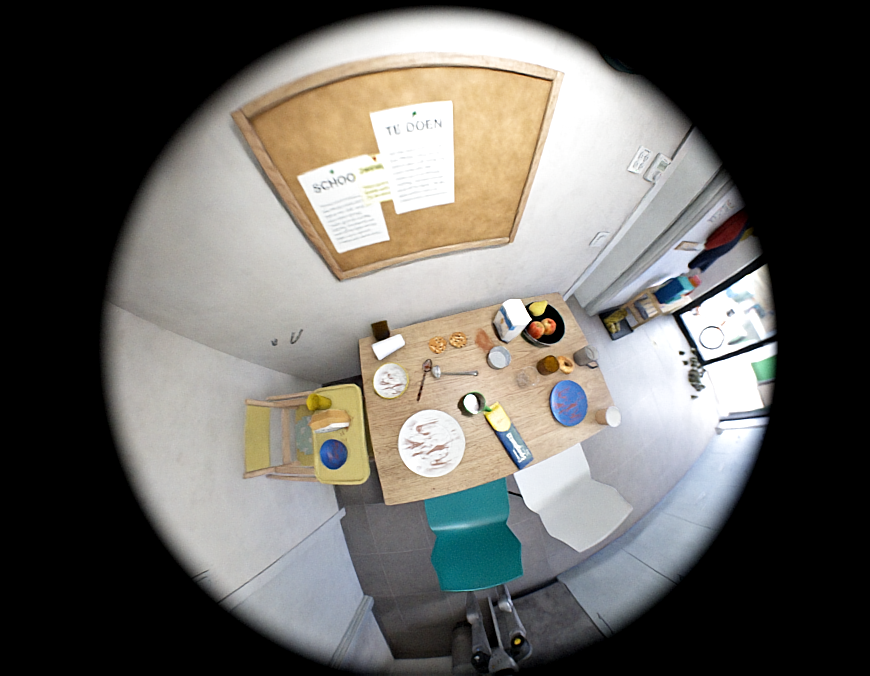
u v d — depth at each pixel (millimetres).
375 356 794
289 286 468
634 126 175
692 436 1009
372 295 639
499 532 637
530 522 1004
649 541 571
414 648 523
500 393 708
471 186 343
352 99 145
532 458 588
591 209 443
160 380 291
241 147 138
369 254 457
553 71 115
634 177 311
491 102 180
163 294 247
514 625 383
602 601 385
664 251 734
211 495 340
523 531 980
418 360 778
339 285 543
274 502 606
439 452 629
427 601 764
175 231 169
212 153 116
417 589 816
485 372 744
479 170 308
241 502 446
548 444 614
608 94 131
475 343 796
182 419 343
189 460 317
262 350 714
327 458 601
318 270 460
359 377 1500
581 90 141
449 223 430
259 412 628
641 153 228
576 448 819
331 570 699
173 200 125
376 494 1151
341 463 600
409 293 690
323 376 1278
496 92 164
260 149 151
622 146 233
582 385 693
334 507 1014
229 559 258
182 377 382
